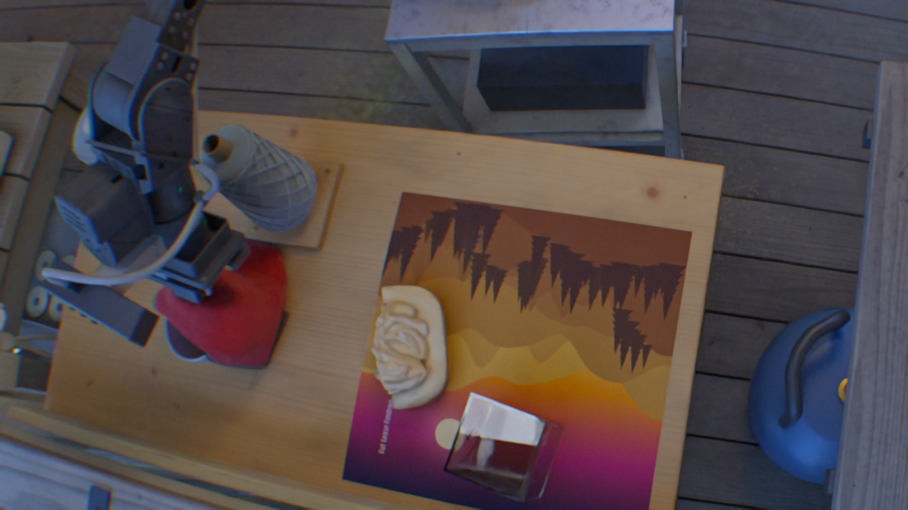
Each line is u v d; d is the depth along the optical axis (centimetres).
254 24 160.9
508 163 80.5
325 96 158.3
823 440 118.6
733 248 154.3
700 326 78.0
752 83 161.9
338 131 80.5
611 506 73.8
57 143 83.4
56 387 72.7
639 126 135.4
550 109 134.8
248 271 75.0
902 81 64.7
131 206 50.0
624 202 80.1
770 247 154.7
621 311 77.7
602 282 78.2
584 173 80.6
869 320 60.3
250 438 73.2
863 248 62.1
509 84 125.3
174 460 65.5
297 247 77.6
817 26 165.5
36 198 81.0
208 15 161.2
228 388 74.1
